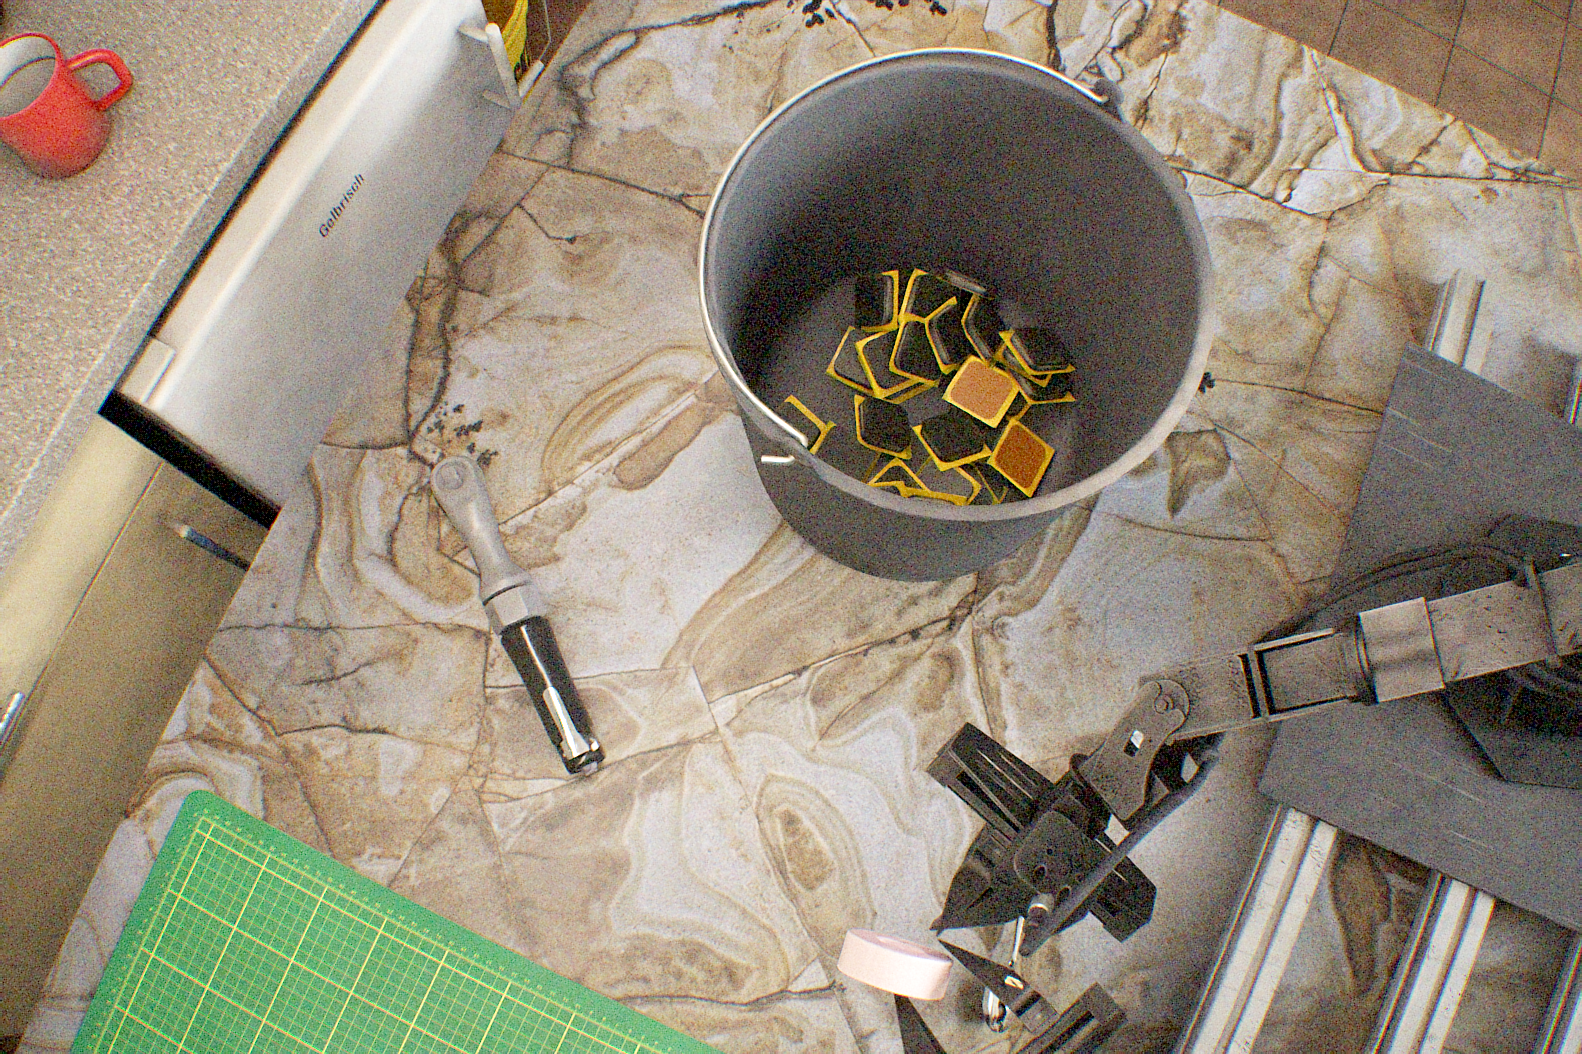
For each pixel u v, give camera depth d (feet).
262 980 2.805
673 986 2.829
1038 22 3.486
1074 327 3.019
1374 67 6.369
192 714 2.972
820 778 2.952
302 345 3.620
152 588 3.643
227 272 3.154
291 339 3.545
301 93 3.070
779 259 2.868
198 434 3.306
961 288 3.054
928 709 2.995
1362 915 2.870
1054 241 2.866
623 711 2.988
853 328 3.192
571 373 3.200
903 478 2.962
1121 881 2.282
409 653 3.017
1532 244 3.335
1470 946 2.721
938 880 2.894
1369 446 3.171
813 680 3.010
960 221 2.985
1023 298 3.144
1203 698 2.086
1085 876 2.008
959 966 2.844
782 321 3.141
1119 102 2.371
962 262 3.149
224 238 3.179
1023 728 2.984
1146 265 2.575
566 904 2.873
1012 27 3.480
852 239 3.027
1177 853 2.910
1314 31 6.419
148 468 3.358
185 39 3.027
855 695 3.002
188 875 2.864
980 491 3.031
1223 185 3.358
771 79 3.425
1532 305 3.285
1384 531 2.955
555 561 3.078
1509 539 2.922
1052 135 2.558
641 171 3.348
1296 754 2.819
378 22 3.351
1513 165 3.401
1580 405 3.109
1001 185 2.800
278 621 3.033
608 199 3.326
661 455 3.147
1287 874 2.791
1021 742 2.976
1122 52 3.464
